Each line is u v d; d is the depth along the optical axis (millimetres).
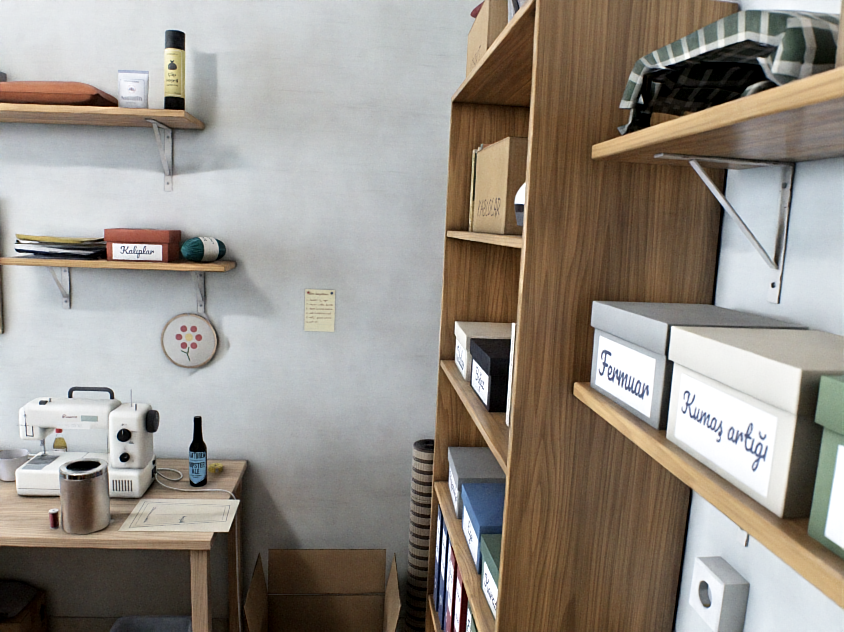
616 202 993
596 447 1048
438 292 2284
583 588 1084
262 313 2238
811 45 528
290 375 2278
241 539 2308
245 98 2130
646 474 1064
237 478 2129
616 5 949
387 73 2160
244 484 2320
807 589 790
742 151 767
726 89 856
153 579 2341
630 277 1012
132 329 2204
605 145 893
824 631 755
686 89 850
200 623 1759
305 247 2219
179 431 2271
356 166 2195
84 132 2097
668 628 1112
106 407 1914
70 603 2326
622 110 973
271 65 2122
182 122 1976
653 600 1100
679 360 699
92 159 2112
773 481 540
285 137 2160
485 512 1484
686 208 1004
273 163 2169
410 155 2206
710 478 614
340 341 2277
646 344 786
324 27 2120
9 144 2080
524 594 1075
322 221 2211
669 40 964
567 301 1008
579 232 994
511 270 1891
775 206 883
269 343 2255
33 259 1951
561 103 963
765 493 549
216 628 2385
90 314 2184
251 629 1934
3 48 2035
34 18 2031
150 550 2324
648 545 1084
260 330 2246
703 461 652
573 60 955
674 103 879
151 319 2206
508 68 1395
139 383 2233
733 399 603
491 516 1464
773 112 527
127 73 1938
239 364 2256
